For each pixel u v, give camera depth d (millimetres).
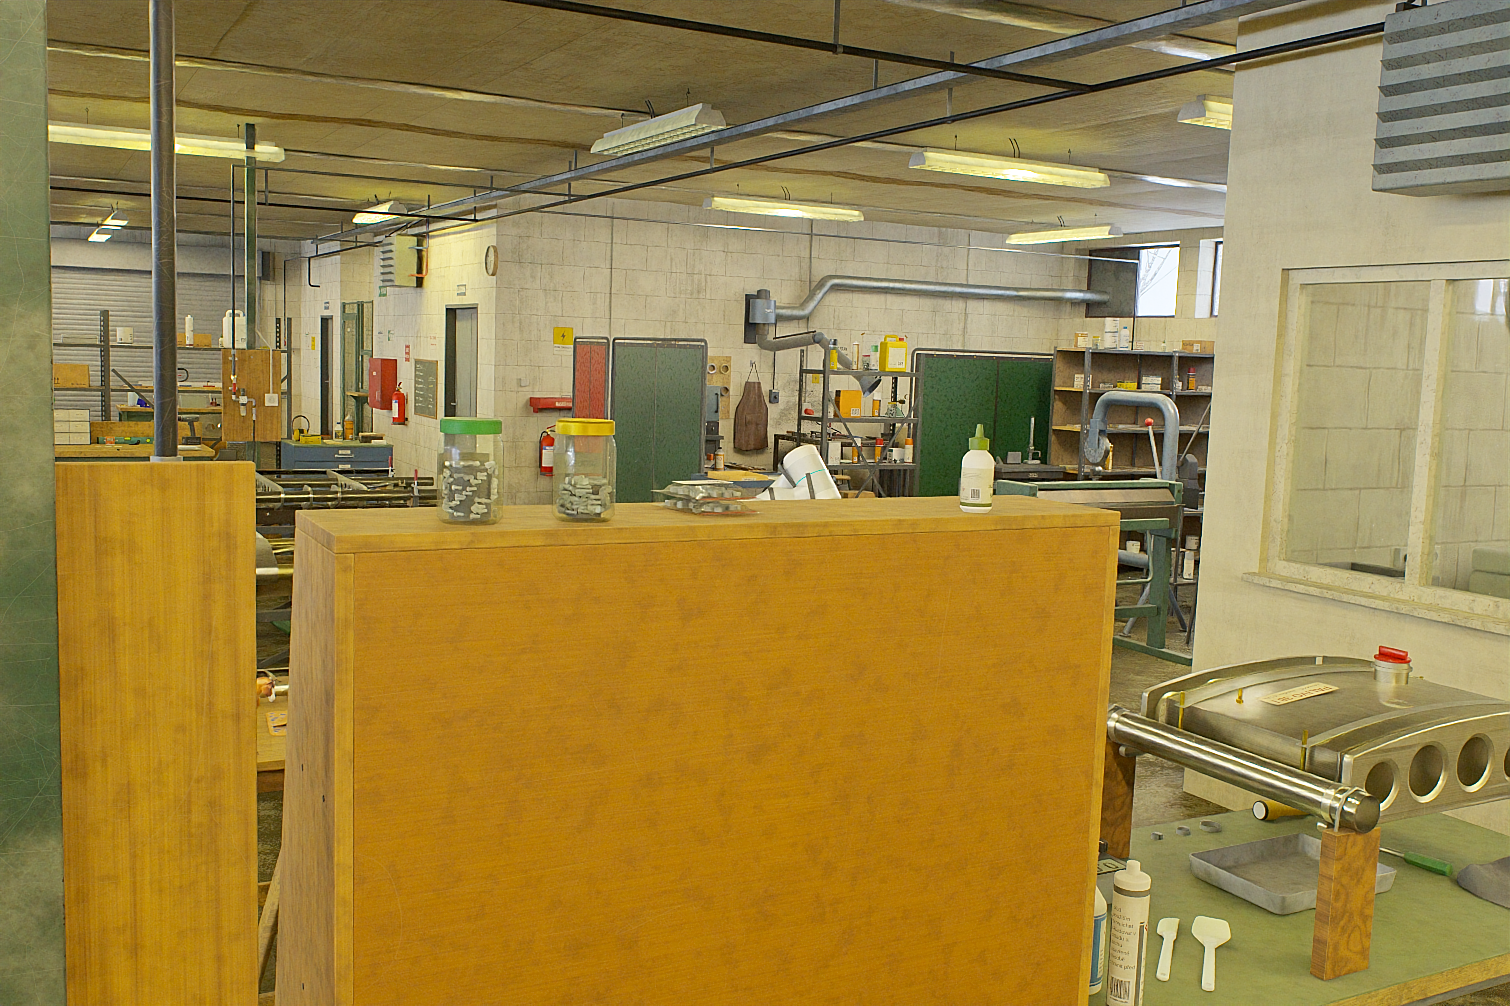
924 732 1646
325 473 8855
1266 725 2367
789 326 15123
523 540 1382
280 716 3384
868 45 6702
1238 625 5450
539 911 1438
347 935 1345
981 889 1716
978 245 16180
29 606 1180
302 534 1435
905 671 1622
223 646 1317
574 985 1467
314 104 8901
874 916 1643
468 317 14709
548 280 13780
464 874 1394
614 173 12022
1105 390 11219
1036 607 1705
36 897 1209
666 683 1476
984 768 1696
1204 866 2514
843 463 10886
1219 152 9625
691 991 1536
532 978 1443
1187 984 2101
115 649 1272
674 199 13963
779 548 1523
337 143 10789
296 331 22360
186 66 7791
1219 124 7146
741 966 1563
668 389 10760
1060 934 1787
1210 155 9778
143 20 6683
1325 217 5048
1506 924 2375
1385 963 2201
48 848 1209
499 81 7979
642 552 1445
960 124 8820
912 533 1605
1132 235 15751
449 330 15091
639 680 1461
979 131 9050
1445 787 2293
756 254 14832
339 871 1334
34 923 1211
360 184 13535
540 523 1431
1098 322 16272
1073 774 1766
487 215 13709
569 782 1437
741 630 1512
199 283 21575
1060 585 1719
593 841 1458
